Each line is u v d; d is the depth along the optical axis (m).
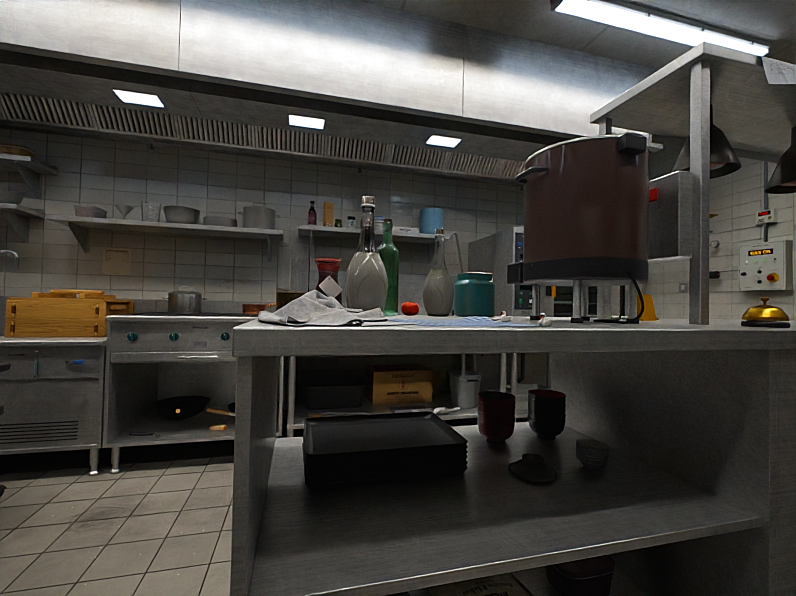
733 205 3.097
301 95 2.034
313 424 1.072
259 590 0.542
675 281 3.558
